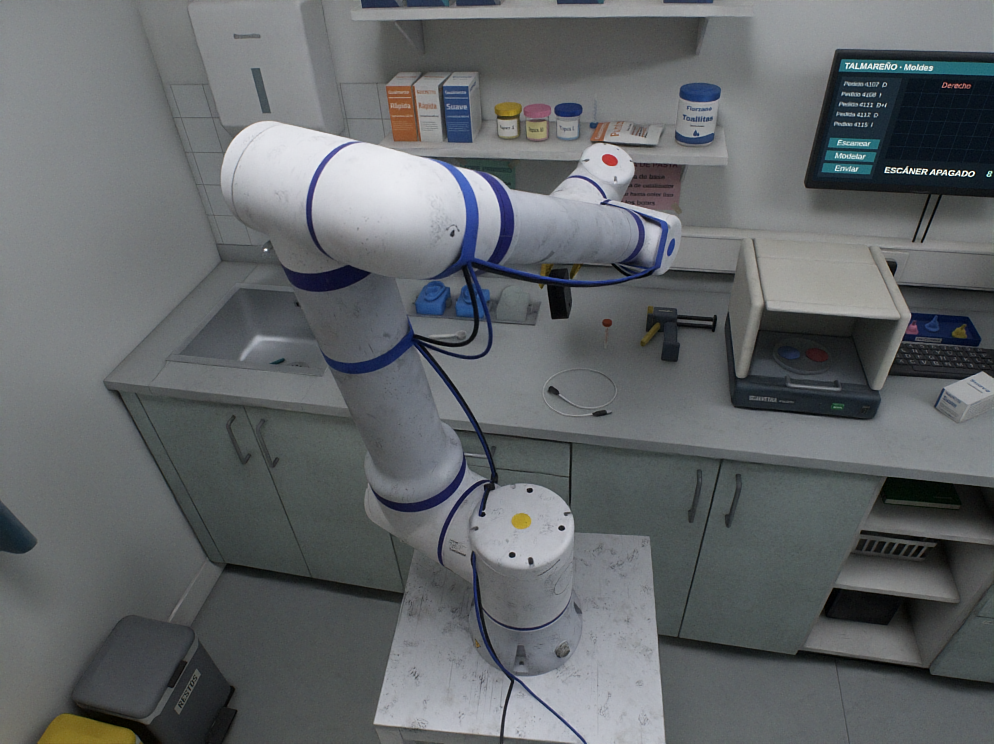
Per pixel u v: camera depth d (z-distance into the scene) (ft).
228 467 5.998
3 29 4.329
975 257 5.172
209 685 5.931
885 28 4.478
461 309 5.848
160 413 5.706
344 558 6.564
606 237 2.998
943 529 4.908
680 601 5.845
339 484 5.800
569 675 3.579
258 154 2.153
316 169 2.018
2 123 4.402
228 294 6.442
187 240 6.432
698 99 4.571
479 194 2.102
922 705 5.899
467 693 3.534
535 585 3.161
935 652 5.668
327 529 6.297
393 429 2.958
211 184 6.421
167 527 6.516
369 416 2.895
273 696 6.326
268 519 6.408
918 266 5.322
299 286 2.402
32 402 4.857
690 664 6.349
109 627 5.828
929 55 4.261
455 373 5.322
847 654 5.953
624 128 4.918
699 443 4.585
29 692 5.016
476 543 3.176
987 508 5.027
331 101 5.432
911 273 5.371
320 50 5.165
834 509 4.747
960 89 4.339
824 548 5.028
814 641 6.050
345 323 2.492
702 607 5.834
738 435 4.622
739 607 5.723
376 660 6.561
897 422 4.627
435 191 1.935
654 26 4.786
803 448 4.492
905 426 4.592
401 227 1.901
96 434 5.506
